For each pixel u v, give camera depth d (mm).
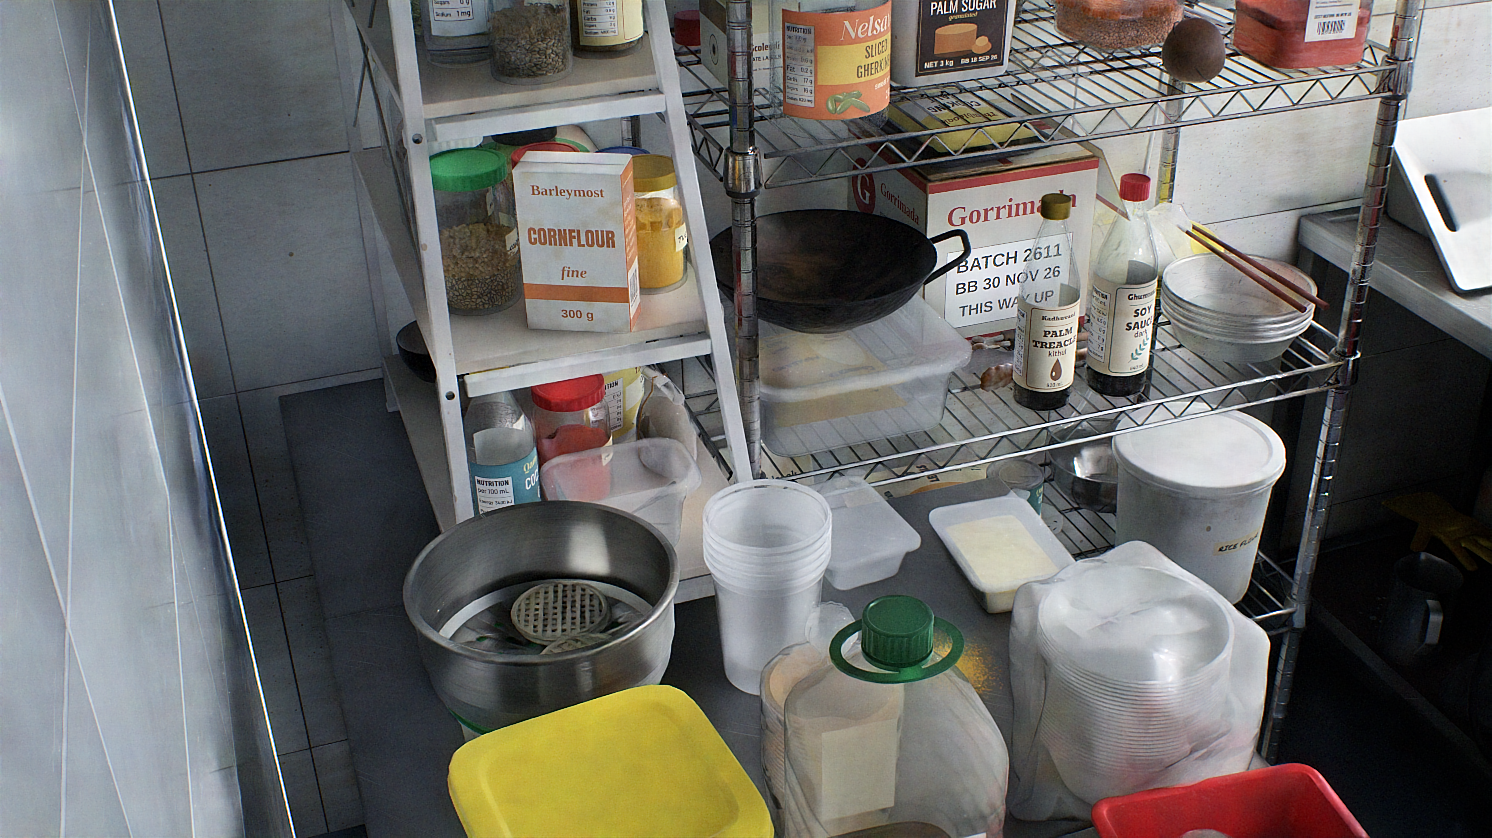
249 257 1962
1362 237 1907
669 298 1466
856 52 1564
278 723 2298
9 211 672
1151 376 2463
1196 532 2087
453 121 1249
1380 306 2652
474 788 1063
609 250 1367
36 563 573
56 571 613
